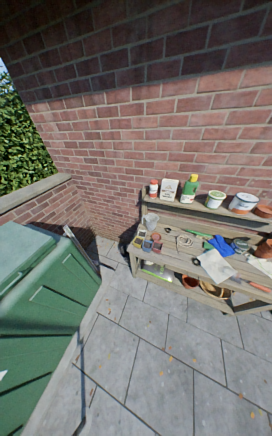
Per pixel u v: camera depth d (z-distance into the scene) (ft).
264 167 2.478
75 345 3.888
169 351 3.880
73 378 3.562
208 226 3.873
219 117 2.242
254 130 2.186
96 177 4.489
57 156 4.522
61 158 4.514
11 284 1.903
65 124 3.521
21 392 2.464
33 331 2.465
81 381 3.515
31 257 2.216
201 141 2.584
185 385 3.379
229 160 2.614
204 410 3.078
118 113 2.827
